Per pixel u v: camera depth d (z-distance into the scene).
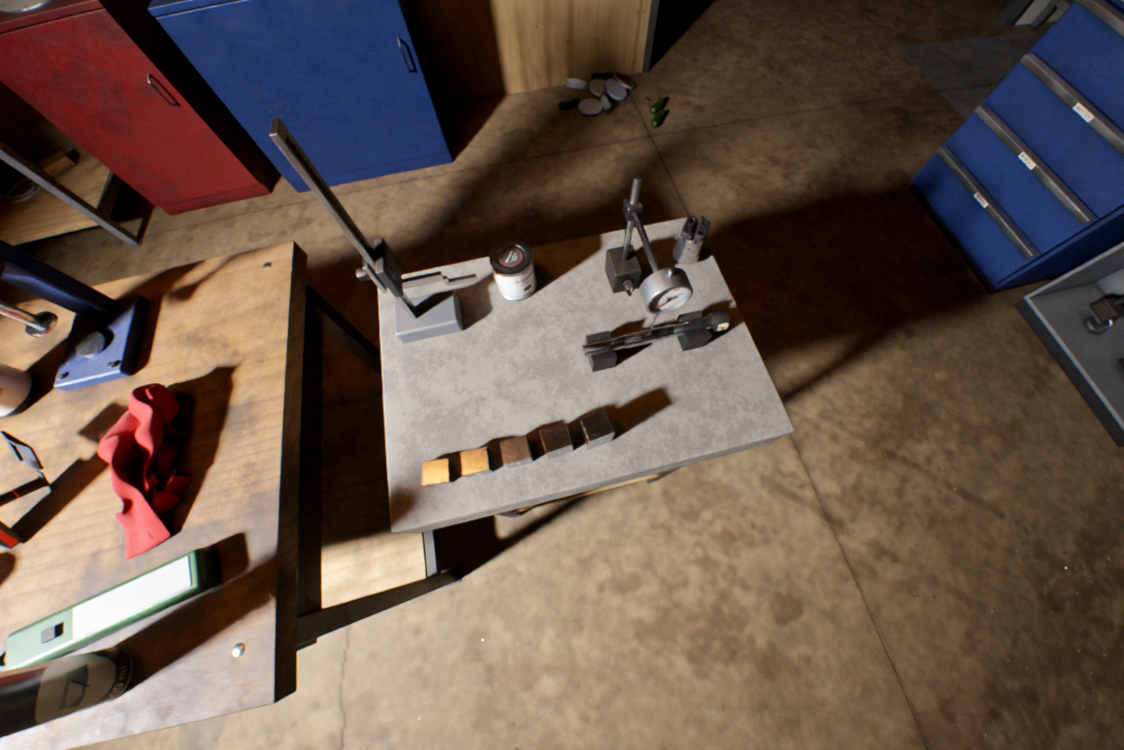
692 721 1.143
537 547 1.336
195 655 0.467
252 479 0.551
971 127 1.585
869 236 1.843
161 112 1.539
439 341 0.656
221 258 0.708
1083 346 1.511
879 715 1.138
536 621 1.251
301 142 1.763
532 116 2.206
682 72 2.352
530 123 2.182
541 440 0.589
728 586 1.282
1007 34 2.530
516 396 0.616
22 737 0.430
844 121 2.167
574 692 1.175
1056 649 1.189
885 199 1.935
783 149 2.079
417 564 1.148
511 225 1.891
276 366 0.620
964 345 1.613
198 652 0.468
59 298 0.576
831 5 2.656
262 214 1.949
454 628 1.245
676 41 2.484
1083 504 1.358
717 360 0.636
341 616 0.655
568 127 2.164
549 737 1.133
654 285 0.468
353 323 1.690
